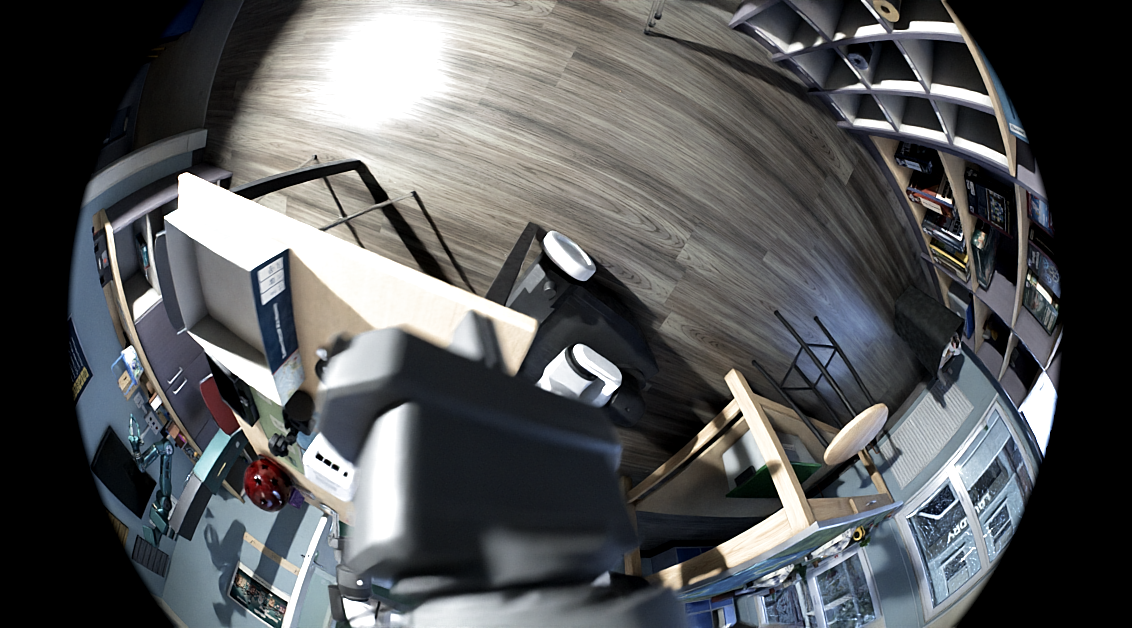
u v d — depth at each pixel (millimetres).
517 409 91
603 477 96
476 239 1080
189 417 783
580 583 53
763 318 1218
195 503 497
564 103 827
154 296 486
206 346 341
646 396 1469
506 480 70
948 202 446
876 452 1736
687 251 1080
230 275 339
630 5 616
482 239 1080
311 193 949
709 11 589
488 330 147
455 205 1012
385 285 355
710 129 838
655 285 1158
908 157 548
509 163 936
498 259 1121
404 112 820
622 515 85
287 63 596
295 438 519
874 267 1031
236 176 835
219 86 498
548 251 927
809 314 1197
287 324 370
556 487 79
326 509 909
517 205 1014
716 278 1131
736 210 982
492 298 532
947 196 446
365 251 350
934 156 420
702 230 1034
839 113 667
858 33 243
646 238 1063
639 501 1680
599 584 56
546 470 82
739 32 616
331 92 731
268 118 722
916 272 1001
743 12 507
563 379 878
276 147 809
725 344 1296
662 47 697
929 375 1408
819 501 770
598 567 57
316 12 485
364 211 778
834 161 815
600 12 640
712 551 950
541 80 784
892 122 421
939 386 1237
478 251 1105
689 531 2579
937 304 809
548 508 71
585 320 1051
